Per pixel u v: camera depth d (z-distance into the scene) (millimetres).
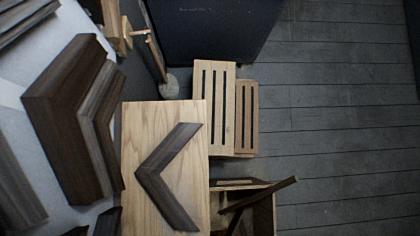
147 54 1035
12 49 246
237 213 1435
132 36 744
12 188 215
